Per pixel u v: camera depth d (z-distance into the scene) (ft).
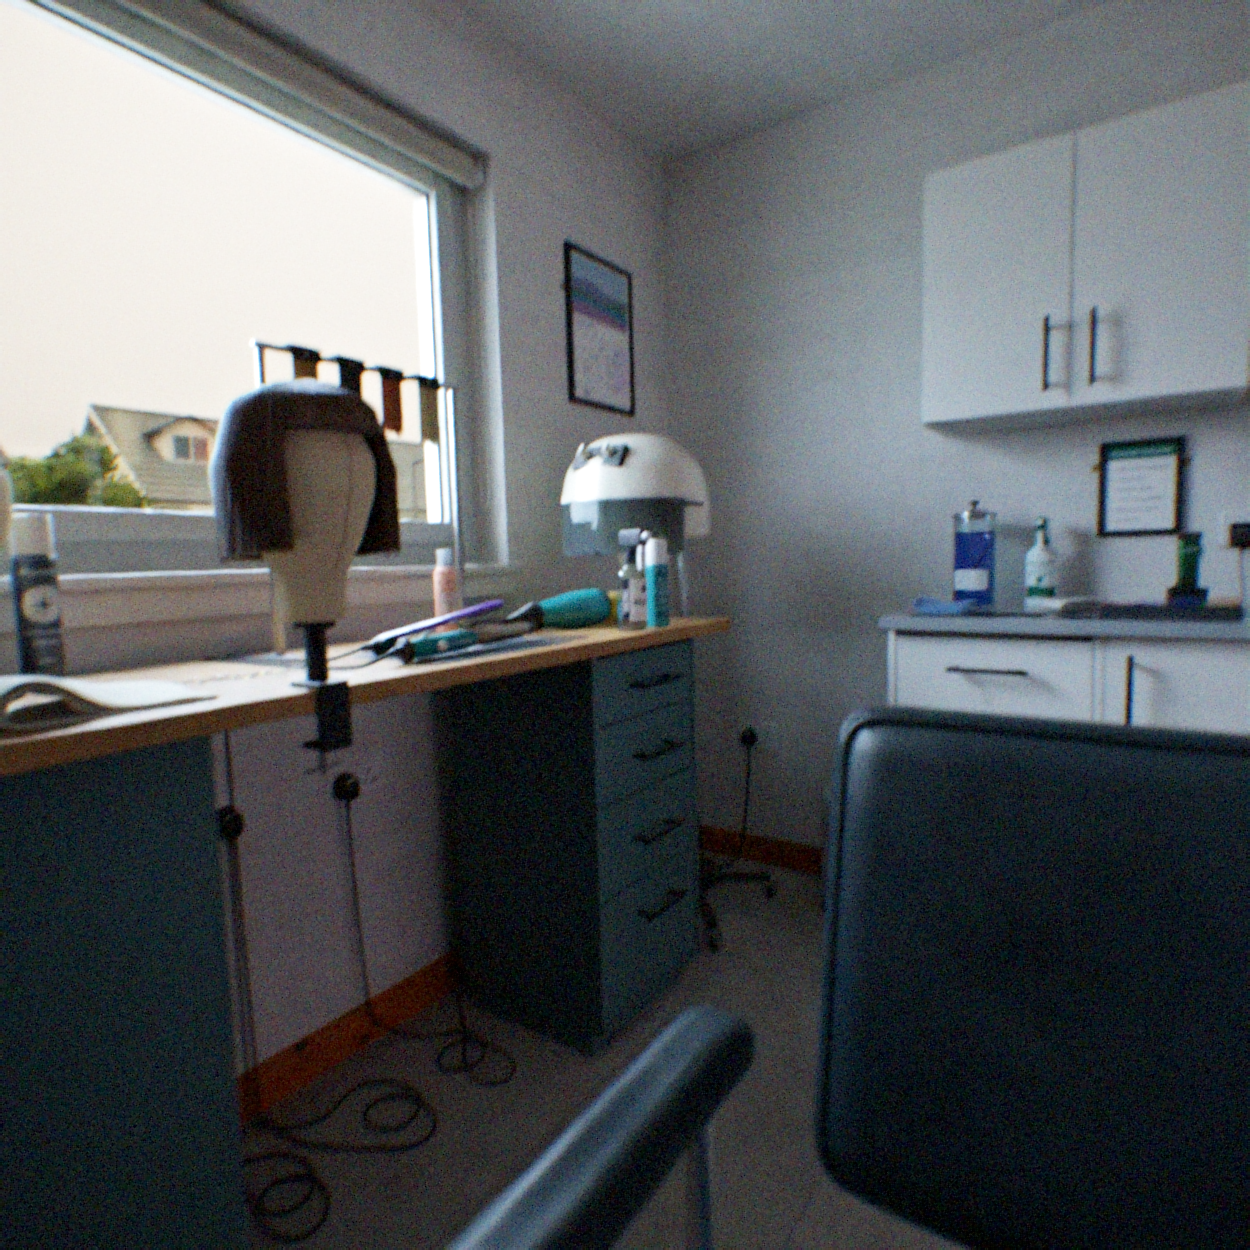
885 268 7.373
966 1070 1.824
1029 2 6.180
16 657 3.785
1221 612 5.077
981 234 6.071
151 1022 2.815
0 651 3.732
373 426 3.036
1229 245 5.233
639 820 5.551
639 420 8.356
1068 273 5.767
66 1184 2.602
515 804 5.512
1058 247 5.789
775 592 8.291
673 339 8.726
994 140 6.769
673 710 5.916
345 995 5.418
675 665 5.924
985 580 6.629
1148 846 1.693
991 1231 1.786
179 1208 2.915
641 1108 1.646
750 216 8.089
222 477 2.913
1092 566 6.626
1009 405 6.063
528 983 5.592
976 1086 1.810
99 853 2.660
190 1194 2.948
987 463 7.019
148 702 2.793
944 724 1.998
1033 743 1.870
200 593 4.477
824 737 8.119
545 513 7.089
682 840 6.084
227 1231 3.073
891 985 1.942
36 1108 2.525
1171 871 1.663
